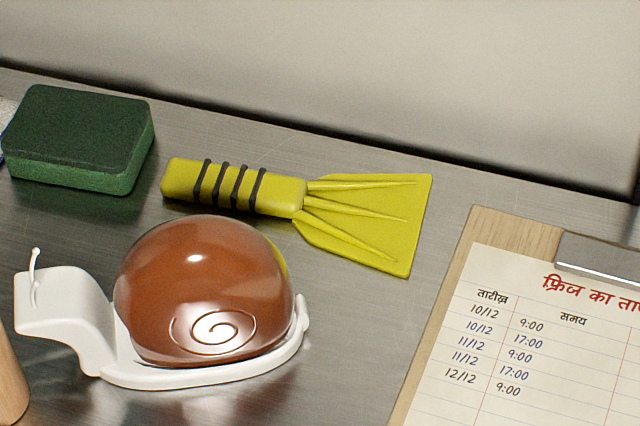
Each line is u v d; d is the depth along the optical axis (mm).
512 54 843
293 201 846
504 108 885
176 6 909
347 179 872
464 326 793
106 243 848
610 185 911
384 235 841
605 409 752
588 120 868
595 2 785
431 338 789
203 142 902
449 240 842
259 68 933
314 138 901
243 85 953
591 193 925
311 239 840
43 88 896
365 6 852
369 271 828
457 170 879
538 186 868
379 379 777
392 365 783
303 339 796
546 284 811
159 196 872
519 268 820
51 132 869
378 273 827
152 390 776
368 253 832
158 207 866
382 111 928
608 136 873
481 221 846
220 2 892
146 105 882
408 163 884
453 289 812
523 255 826
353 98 927
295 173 881
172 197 866
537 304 802
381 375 778
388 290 818
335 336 797
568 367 772
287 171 883
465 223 846
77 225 858
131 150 859
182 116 918
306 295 817
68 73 1008
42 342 799
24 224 860
